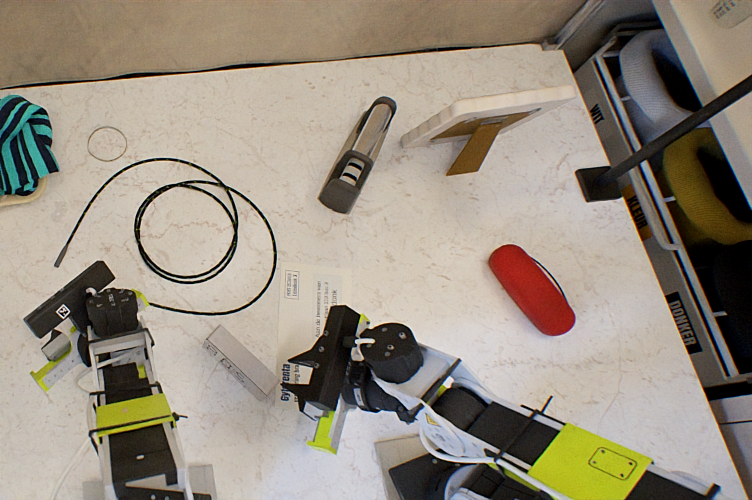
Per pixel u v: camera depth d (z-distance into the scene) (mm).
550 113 1146
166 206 1054
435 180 1090
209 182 1067
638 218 1230
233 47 1110
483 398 697
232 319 990
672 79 1379
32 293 993
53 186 1059
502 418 663
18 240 1023
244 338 980
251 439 928
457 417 684
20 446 913
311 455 923
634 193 1233
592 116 1320
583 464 584
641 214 1222
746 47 1017
